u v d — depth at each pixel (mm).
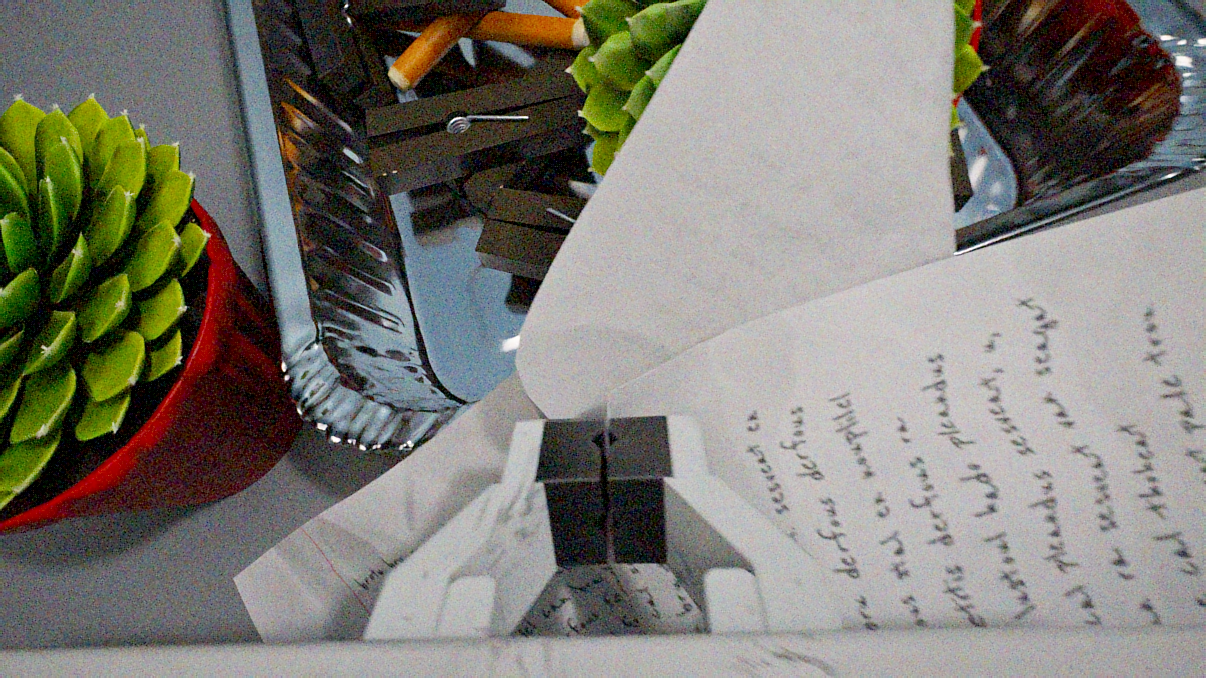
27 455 117
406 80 221
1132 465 102
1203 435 100
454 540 82
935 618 103
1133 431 102
